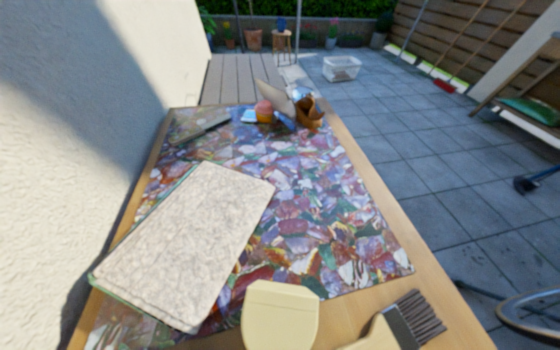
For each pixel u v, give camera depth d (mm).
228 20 3070
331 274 273
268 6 3168
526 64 1615
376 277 274
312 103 515
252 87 1018
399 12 3391
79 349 209
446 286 273
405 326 228
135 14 489
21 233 203
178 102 681
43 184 230
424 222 1171
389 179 1399
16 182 206
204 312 217
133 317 228
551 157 1692
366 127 1850
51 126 249
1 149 198
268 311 163
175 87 674
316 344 223
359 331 233
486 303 895
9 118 208
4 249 189
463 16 2426
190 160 410
